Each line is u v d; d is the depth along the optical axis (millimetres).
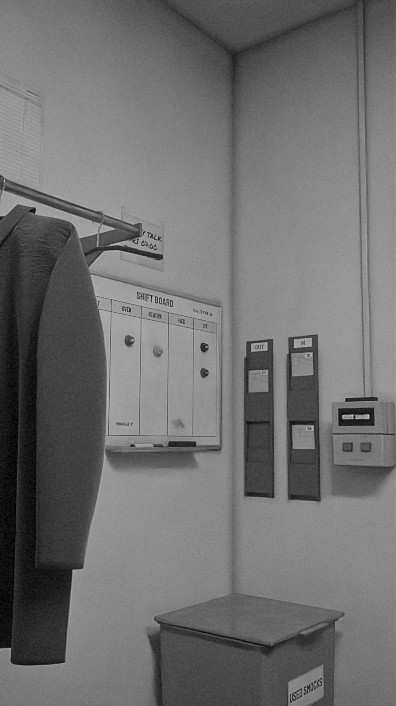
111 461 2063
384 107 2310
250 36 2613
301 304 2430
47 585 1204
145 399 2180
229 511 2505
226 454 2516
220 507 2465
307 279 2426
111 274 2120
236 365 2578
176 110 2432
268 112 2604
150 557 2165
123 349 2119
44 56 1975
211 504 2425
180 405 2313
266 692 1847
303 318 2420
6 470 1315
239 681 1893
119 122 2198
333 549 2263
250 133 2647
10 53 1882
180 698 2013
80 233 2032
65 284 1254
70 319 1250
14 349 1339
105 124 2148
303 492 2334
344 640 2210
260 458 2461
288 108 2550
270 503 2428
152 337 2227
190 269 2428
